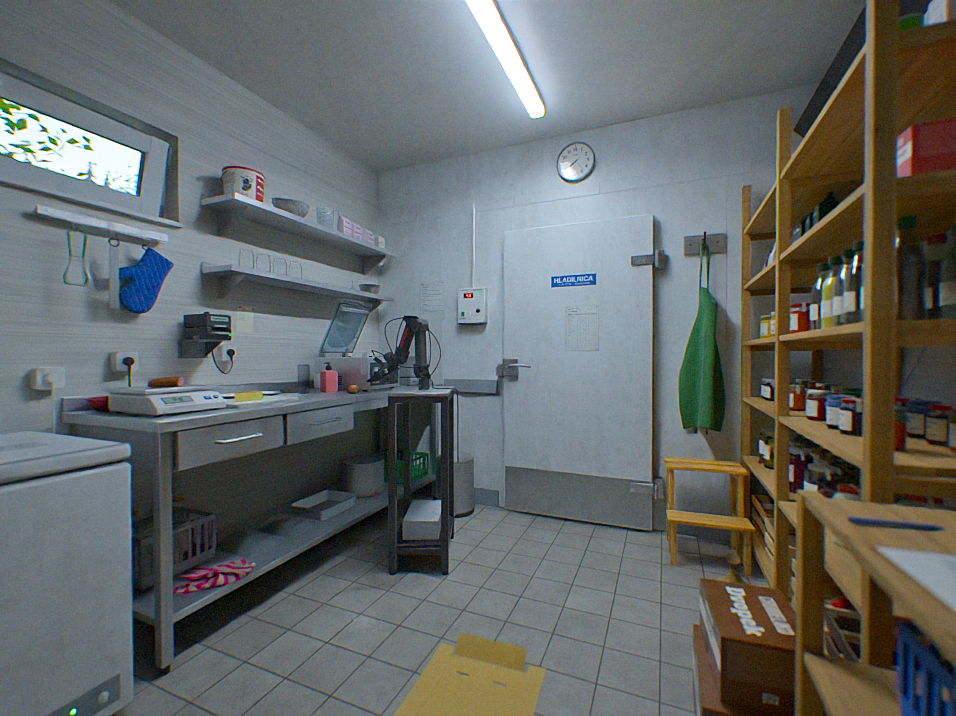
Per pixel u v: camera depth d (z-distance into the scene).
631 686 1.452
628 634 1.721
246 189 2.213
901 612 0.971
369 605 1.924
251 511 2.488
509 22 1.964
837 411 1.378
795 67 2.275
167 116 2.061
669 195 2.697
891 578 0.584
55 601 1.177
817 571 0.922
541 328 2.953
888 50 0.921
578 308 2.850
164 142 2.045
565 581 2.124
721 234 2.568
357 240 2.955
